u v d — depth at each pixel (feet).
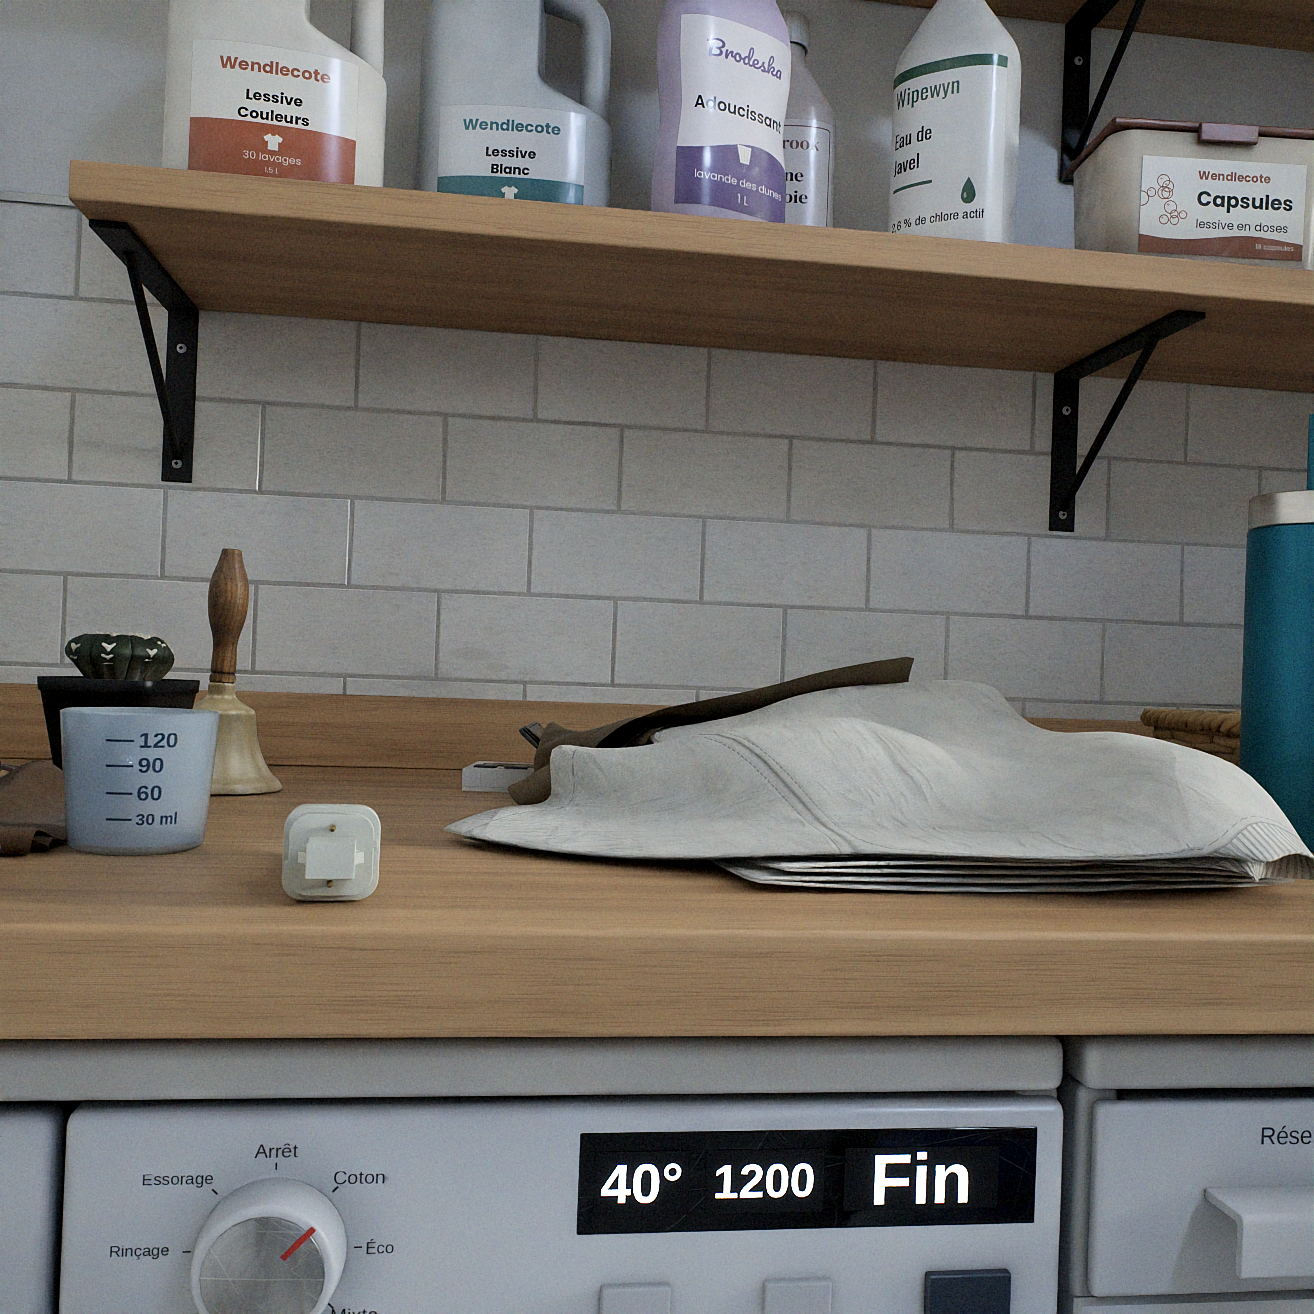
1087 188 3.236
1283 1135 1.658
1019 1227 1.609
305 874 1.413
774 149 3.012
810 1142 1.568
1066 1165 1.677
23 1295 1.439
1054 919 1.576
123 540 3.362
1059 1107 1.623
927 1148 1.589
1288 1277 1.658
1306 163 3.085
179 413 3.376
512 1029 1.402
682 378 3.578
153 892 1.532
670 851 1.845
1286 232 3.085
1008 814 1.999
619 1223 1.534
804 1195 1.566
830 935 1.455
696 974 1.431
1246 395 3.825
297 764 3.372
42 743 3.280
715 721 2.517
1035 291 2.968
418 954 1.388
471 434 3.494
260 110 2.804
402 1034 1.386
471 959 1.396
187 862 1.760
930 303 3.094
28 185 3.343
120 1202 1.454
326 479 3.437
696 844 1.875
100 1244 1.451
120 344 3.363
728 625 3.594
